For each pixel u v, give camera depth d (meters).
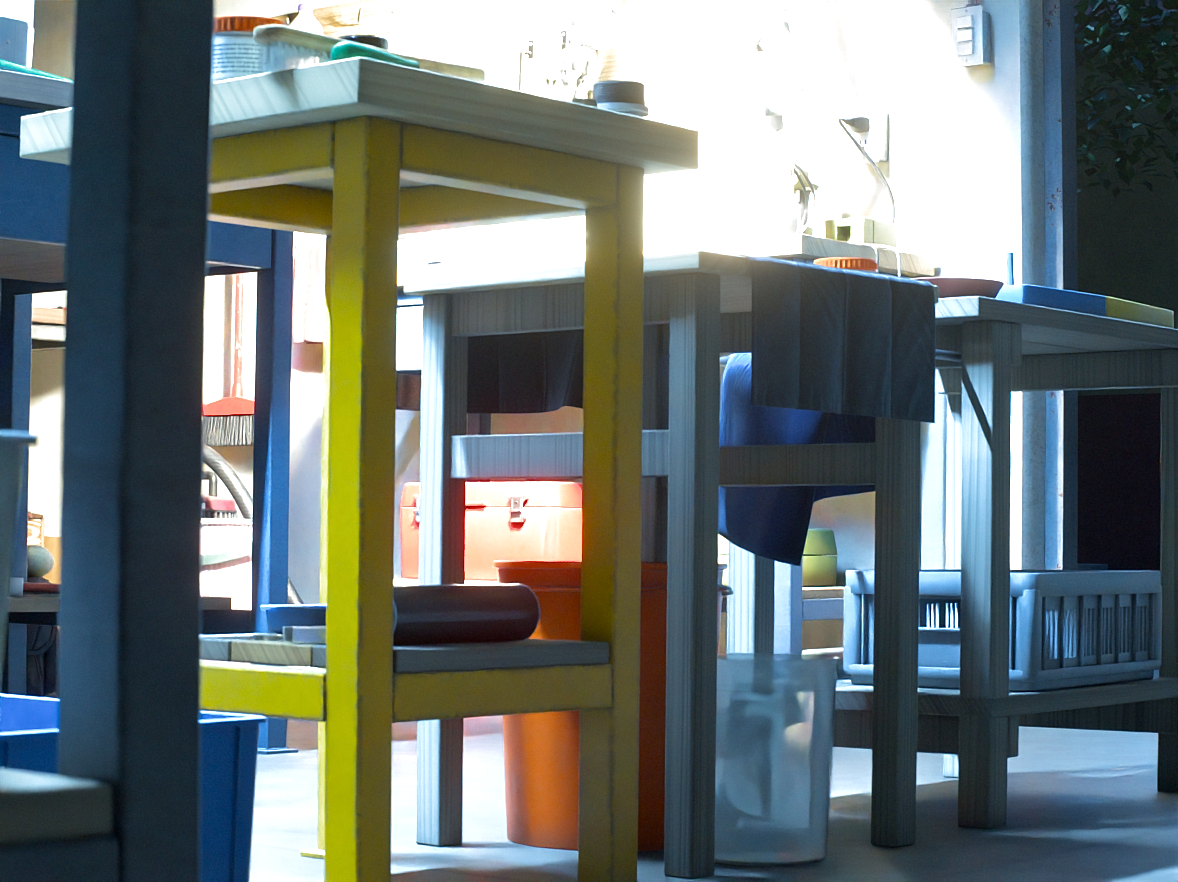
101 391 0.863
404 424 5.683
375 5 5.779
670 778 2.217
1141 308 2.967
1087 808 2.784
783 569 4.451
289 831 2.516
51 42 6.603
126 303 0.857
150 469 0.862
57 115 2.077
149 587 0.860
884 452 2.468
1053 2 4.745
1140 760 3.401
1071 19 4.771
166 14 0.871
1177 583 2.968
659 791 2.407
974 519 2.614
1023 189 4.681
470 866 2.270
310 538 5.864
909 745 2.453
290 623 2.153
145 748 0.856
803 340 2.306
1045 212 4.741
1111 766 3.313
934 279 2.651
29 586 3.276
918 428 2.476
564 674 2.054
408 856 2.335
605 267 2.128
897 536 2.453
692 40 5.175
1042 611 2.689
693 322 2.223
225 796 1.773
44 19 6.629
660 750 2.407
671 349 2.238
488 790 2.969
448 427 2.433
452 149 1.964
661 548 2.669
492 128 1.958
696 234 4.817
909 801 2.452
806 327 2.309
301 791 2.919
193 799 0.872
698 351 2.220
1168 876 2.199
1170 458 2.982
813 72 4.995
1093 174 10.803
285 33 1.899
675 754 2.215
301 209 2.277
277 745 3.433
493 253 5.102
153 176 0.865
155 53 0.867
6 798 0.810
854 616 2.804
